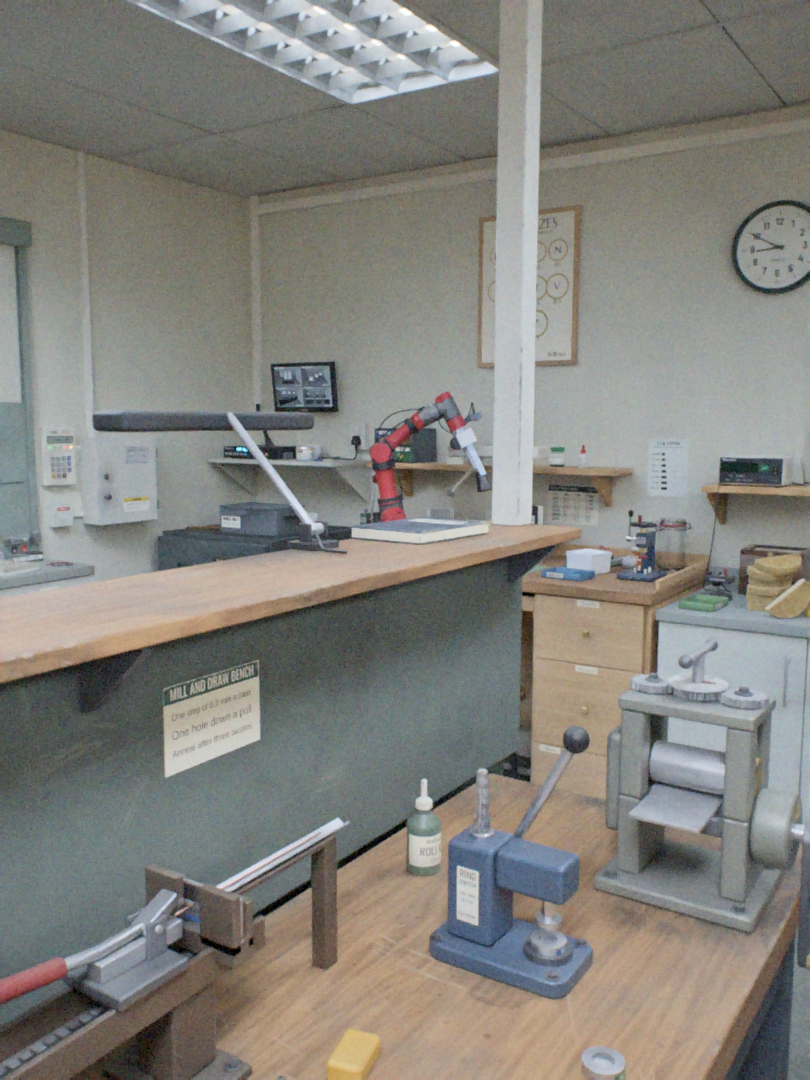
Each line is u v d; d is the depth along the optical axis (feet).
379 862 4.881
